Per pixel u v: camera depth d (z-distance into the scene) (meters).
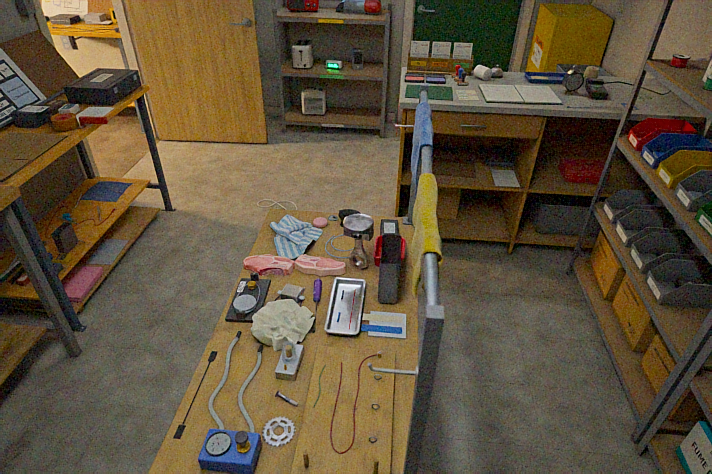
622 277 2.359
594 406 2.082
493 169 2.881
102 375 2.177
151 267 2.800
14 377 2.161
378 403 1.080
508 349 2.336
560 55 3.564
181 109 4.015
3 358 1.999
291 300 1.334
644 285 1.982
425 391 0.729
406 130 2.527
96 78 2.637
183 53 3.740
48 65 2.656
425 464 1.860
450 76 2.764
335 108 4.566
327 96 4.548
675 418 1.885
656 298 1.909
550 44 3.528
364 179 3.693
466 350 2.327
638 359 2.146
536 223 2.945
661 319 1.824
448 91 2.546
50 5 4.164
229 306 1.341
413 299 1.375
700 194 1.789
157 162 3.069
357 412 1.061
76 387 2.122
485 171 2.859
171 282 2.696
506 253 2.959
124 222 3.085
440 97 2.469
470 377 2.198
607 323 2.323
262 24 4.220
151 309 2.522
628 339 2.222
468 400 2.098
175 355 2.276
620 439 1.958
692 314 1.848
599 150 3.023
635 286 2.025
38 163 2.014
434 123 2.489
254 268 1.455
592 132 2.959
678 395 1.676
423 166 1.024
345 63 4.267
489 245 3.024
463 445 1.926
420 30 4.191
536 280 2.757
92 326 2.418
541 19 3.803
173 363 2.237
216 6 3.526
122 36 3.739
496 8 4.028
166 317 2.476
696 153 1.912
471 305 2.581
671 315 1.842
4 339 2.083
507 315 2.524
